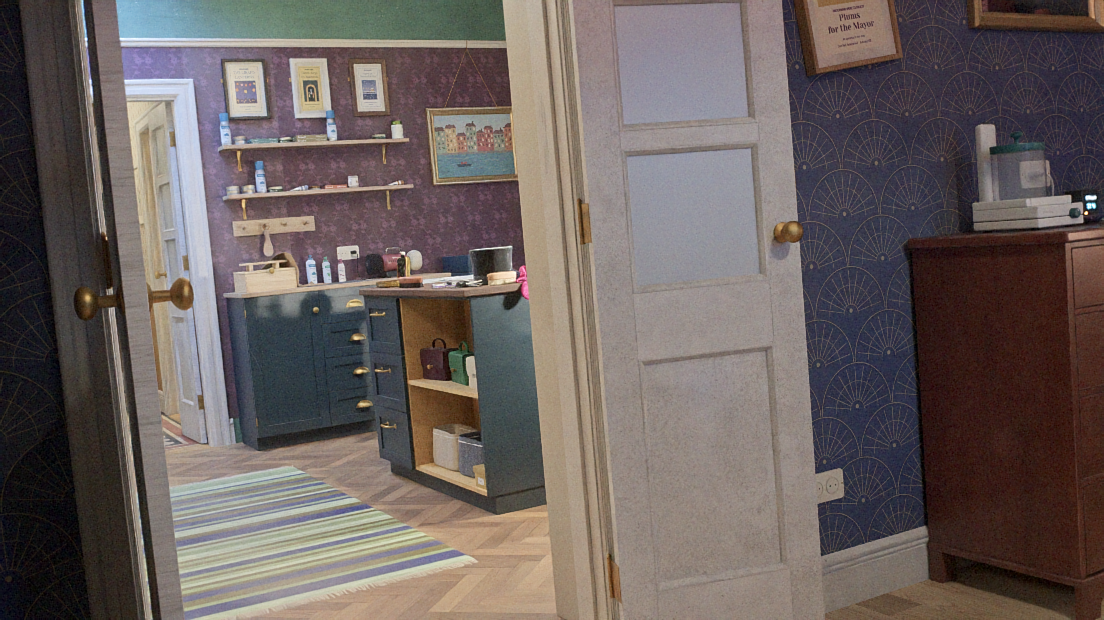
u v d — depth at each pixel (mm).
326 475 5389
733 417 2597
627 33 2498
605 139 2482
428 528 4217
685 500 2577
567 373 2656
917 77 3116
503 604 3266
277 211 6665
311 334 6332
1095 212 3211
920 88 3122
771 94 2577
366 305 5234
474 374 4402
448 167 7199
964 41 3209
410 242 7091
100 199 2107
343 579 3632
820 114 2939
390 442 5177
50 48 2001
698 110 2549
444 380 4775
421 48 7101
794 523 2645
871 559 3049
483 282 4481
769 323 2603
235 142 6433
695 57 2541
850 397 3012
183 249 6524
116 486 2068
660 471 2565
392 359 5009
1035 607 2861
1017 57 3325
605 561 2627
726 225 2579
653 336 2533
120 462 2072
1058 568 2774
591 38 2463
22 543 2010
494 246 7386
